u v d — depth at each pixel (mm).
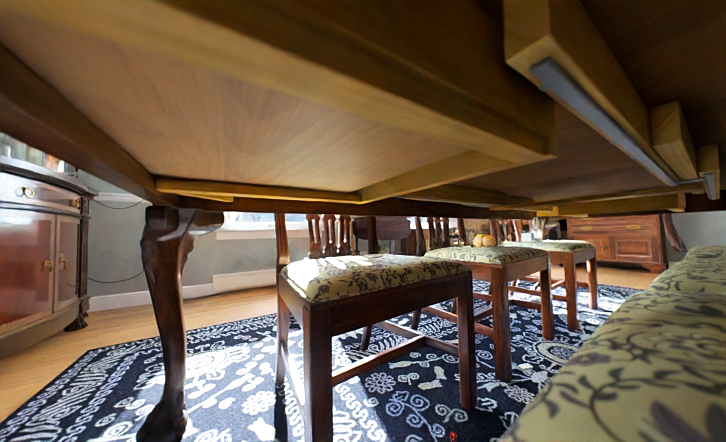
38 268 1031
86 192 1418
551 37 149
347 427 647
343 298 452
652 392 121
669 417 105
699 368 136
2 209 891
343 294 451
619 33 219
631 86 294
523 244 1483
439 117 167
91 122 207
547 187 1018
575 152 558
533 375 858
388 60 137
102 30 91
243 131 231
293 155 305
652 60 256
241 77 120
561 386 141
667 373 134
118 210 1868
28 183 987
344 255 975
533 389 783
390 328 951
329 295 436
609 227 3013
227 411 716
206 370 939
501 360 829
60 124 164
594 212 1310
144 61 137
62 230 1178
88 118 200
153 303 587
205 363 992
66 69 142
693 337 174
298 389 560
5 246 900
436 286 626
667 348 161
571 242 1416
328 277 489
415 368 919
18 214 946
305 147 278
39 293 1035
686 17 204
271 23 102
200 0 88
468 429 631
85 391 827
